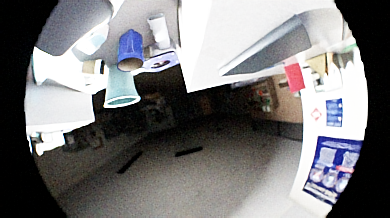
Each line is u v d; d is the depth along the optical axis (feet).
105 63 0.823
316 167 0.979
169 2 0.460
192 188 5.587
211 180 6.100
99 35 0.345
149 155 13.724
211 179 6.223
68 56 0.294
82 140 6.778
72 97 0.744
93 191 3.097
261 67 0.720
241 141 11.316
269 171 4.572
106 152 11.713
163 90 15.051
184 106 50.663
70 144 3.590
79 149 5.424
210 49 0.424
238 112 30.750
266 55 0.443
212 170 7.422
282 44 0.298
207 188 5.291
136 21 0.529
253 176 4.921
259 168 5.425
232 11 0.192
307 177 1.218
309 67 1.229
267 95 7.848
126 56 0.581
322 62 0.482
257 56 0.451
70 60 0.353
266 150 7.191
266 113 9.790
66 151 3.046
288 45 0.301
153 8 0.470
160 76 9.145
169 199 4.546
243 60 0.506
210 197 4.336
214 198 4.168
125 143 19.129
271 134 9.594
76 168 3.842
